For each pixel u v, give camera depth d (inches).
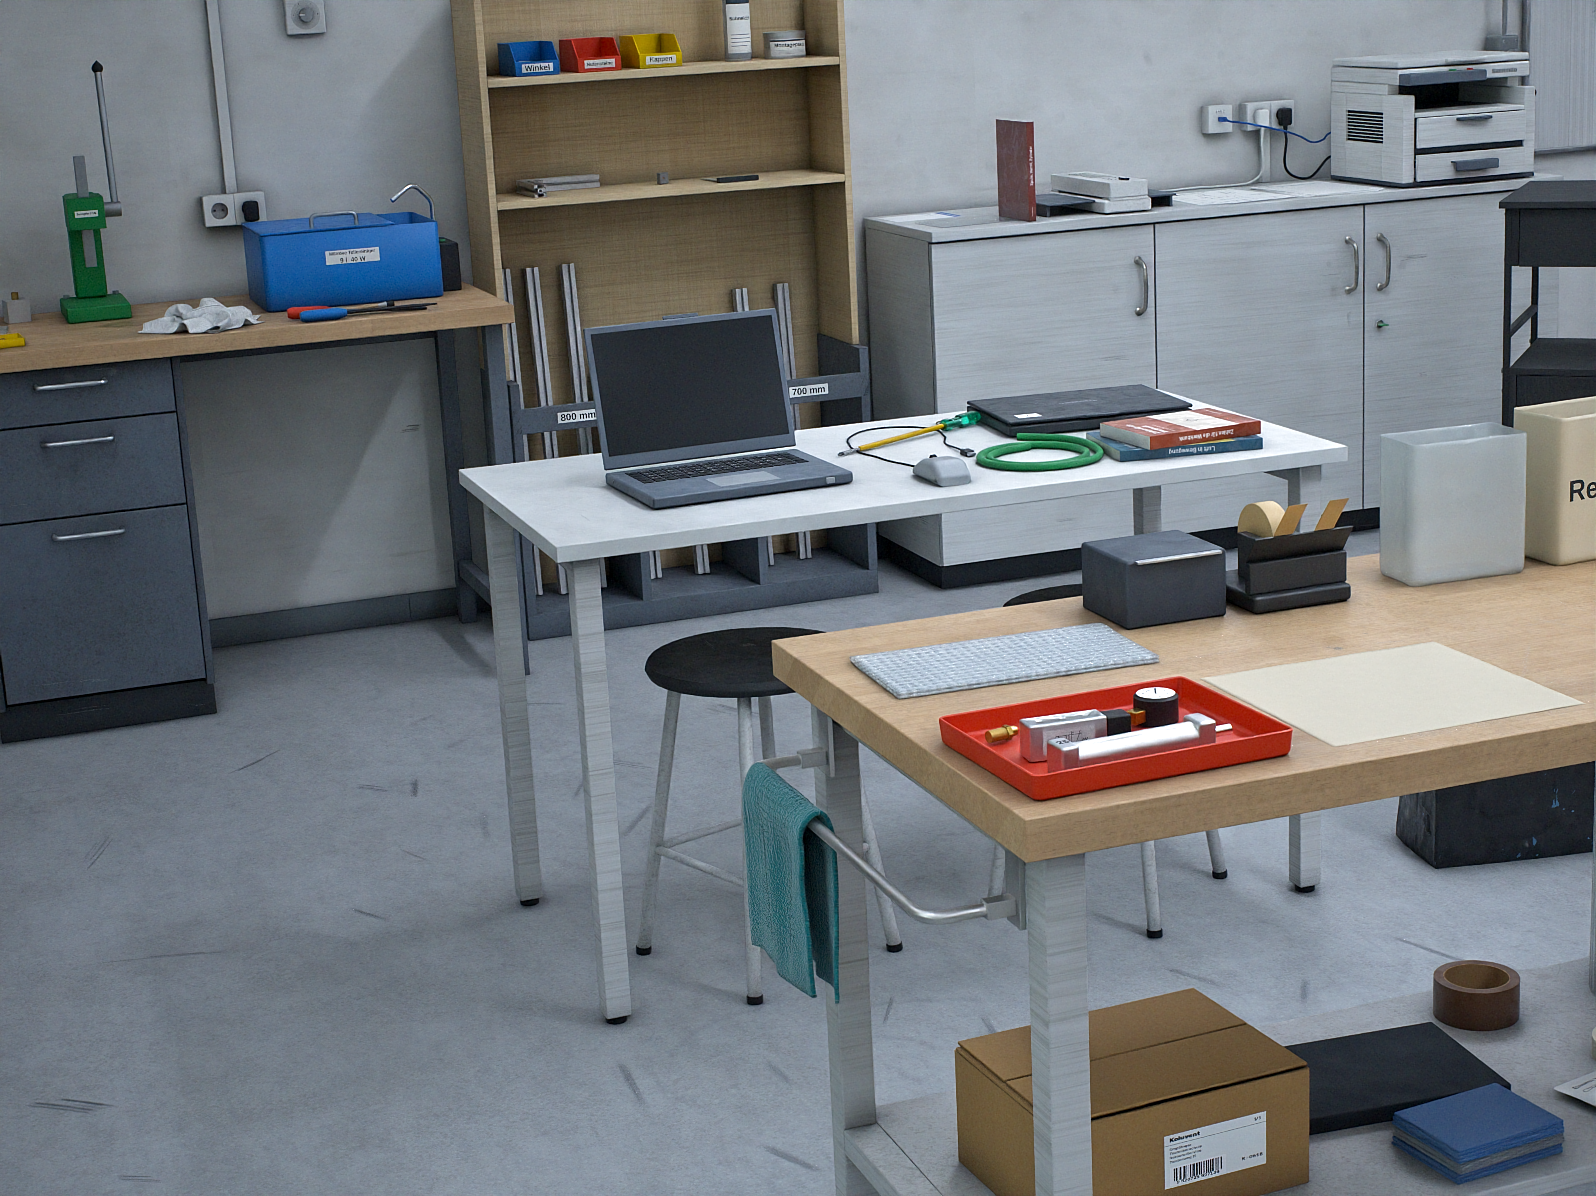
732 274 249.59
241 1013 155.61
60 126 227.05
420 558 247.06
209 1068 147.94
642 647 233.98
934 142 255.92
